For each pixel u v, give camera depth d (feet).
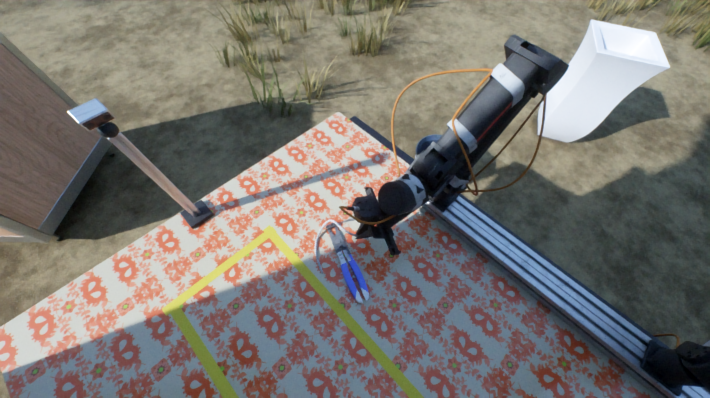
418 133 6.983
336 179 2.646
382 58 8.580
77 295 2.010
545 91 1.599
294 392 1.772
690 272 5.382
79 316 1.940
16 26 8.561
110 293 2.027
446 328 2.009
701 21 10.014
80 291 2.025
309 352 1.891
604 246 5.587
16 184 4.299
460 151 1.582
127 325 1.925
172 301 2.017
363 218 1.699
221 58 7.754
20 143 4.335
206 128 6.741
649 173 6.648
